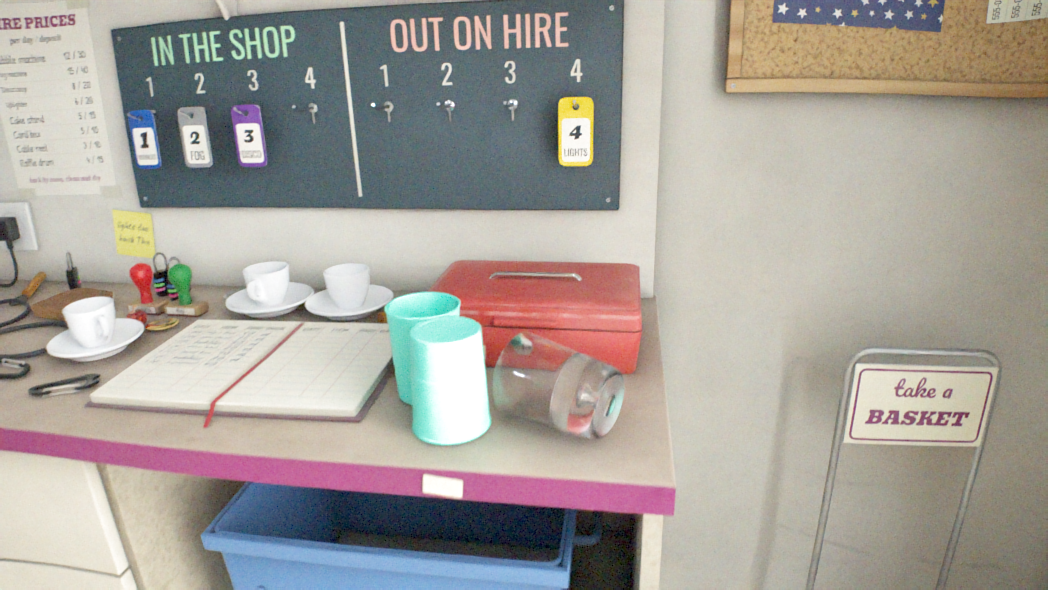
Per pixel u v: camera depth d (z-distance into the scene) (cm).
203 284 105.8
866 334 93.8
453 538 105.3
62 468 67.6
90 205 104.5
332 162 94.1
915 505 101.5
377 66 88.5
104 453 62.7
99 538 70.3
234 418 65.8
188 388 69.3
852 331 94.0
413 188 93.4
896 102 83.1
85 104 98.6
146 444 61.6
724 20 83.4
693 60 85.6
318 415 65.3
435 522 104.9
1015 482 97.4
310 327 84.4
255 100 92.8
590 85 84.9
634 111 86.3
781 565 109.0
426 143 90.9
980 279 88.5
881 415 87.0
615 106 85.3
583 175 88.9
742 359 98.1
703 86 86.4
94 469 68.4
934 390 84.6
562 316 70.5
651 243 91.7
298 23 88.3
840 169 87.0
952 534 92.0
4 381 74.3
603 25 82.3
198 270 105.1
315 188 95.8
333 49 88.7
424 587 71.8
